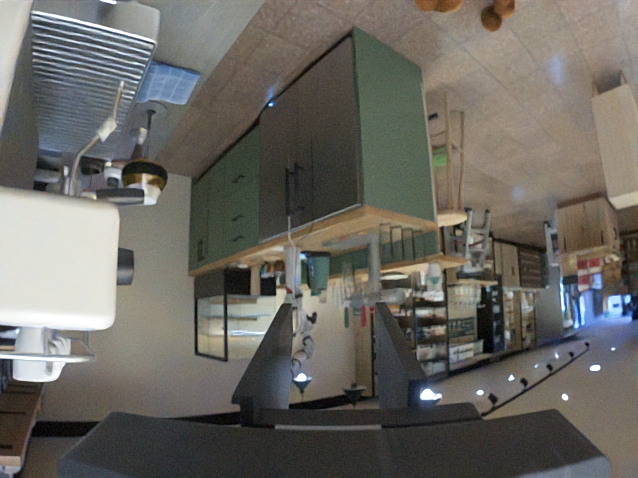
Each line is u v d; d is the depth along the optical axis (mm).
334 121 1955
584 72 2077
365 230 2028
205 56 661
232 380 3937
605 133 2073
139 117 845
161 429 65
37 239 342
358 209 1795
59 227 360
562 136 3014
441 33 1936
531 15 1693
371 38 1991
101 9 417
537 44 1909
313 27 1928
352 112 1842
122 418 67
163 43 611
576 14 1605
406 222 1932
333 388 4747
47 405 2749
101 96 561
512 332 7988
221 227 3139
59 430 2767
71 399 2900
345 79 1904
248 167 2803
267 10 1790
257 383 82
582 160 3494
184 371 3630
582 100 2406
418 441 61
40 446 2435
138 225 3544
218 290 3222
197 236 3657
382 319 129
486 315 6942
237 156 2989
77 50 443
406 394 83
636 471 1539
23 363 360
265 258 2696
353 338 5064
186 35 600
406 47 2077
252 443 63
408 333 5306
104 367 3145
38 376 368
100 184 1239
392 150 1945
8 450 832
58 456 2327
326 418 78
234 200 2963
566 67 2066
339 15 1840
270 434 66
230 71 2272
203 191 3592
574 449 50
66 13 386
